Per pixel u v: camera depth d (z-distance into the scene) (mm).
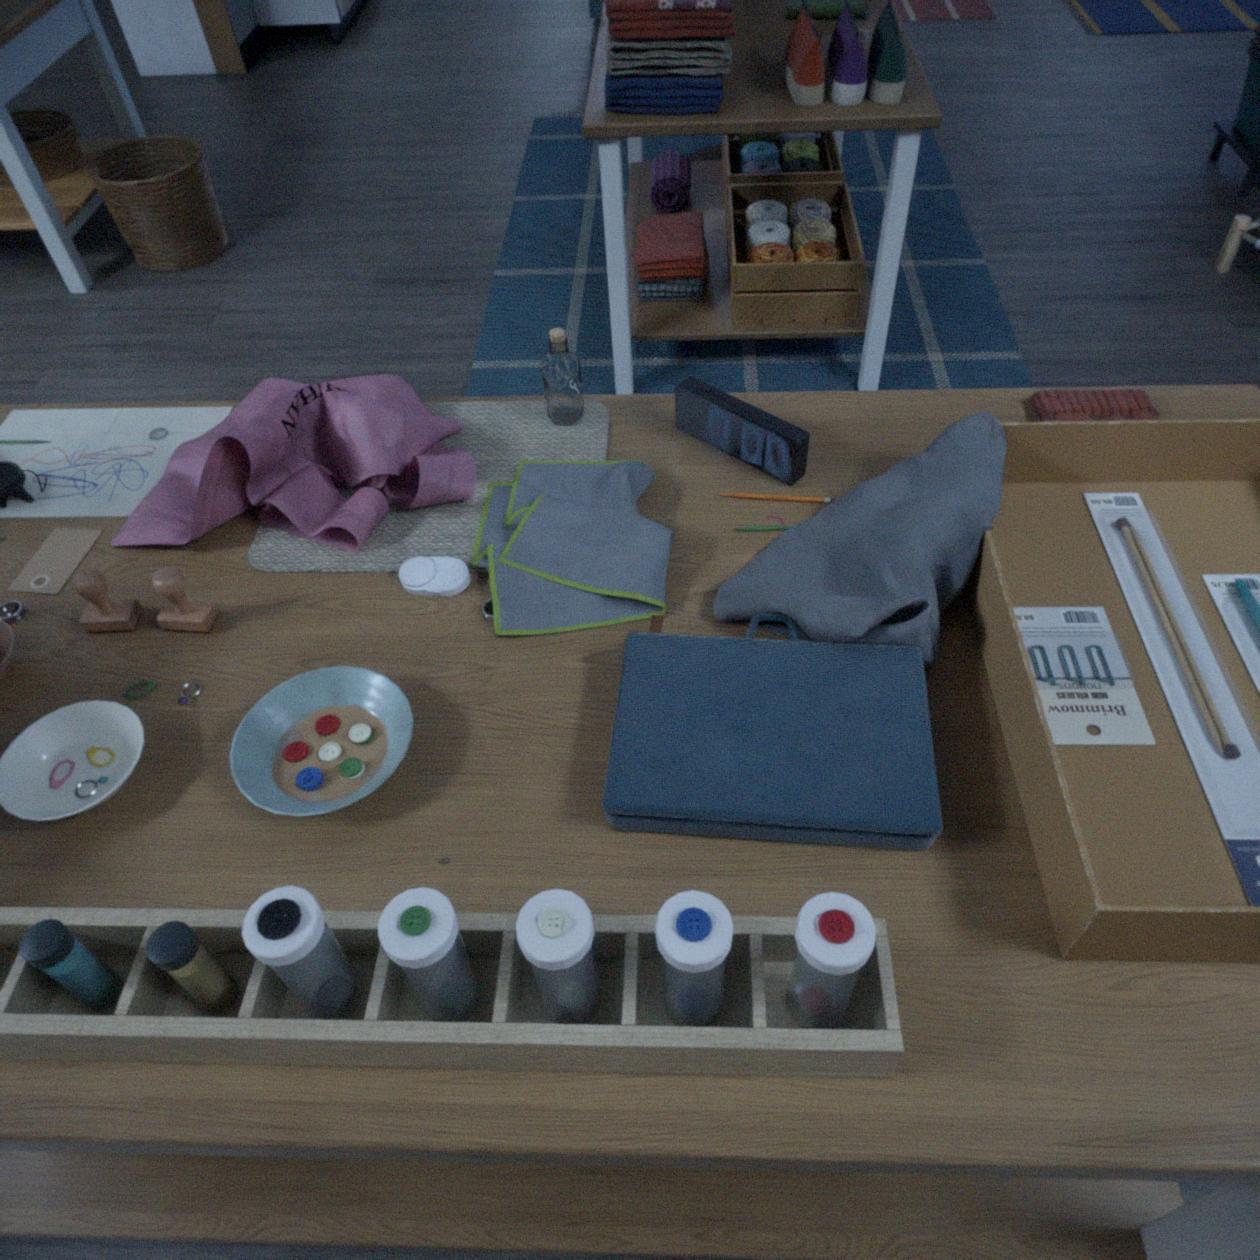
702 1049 557
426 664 816
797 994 614
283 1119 585
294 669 819
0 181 3113
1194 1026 599
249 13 4303
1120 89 3750
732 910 661
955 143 3496
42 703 806
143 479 994
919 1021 608
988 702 766
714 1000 614
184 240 3055
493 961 636
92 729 773
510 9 4679
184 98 4098
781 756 700
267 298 2982
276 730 764
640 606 847
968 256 2961
